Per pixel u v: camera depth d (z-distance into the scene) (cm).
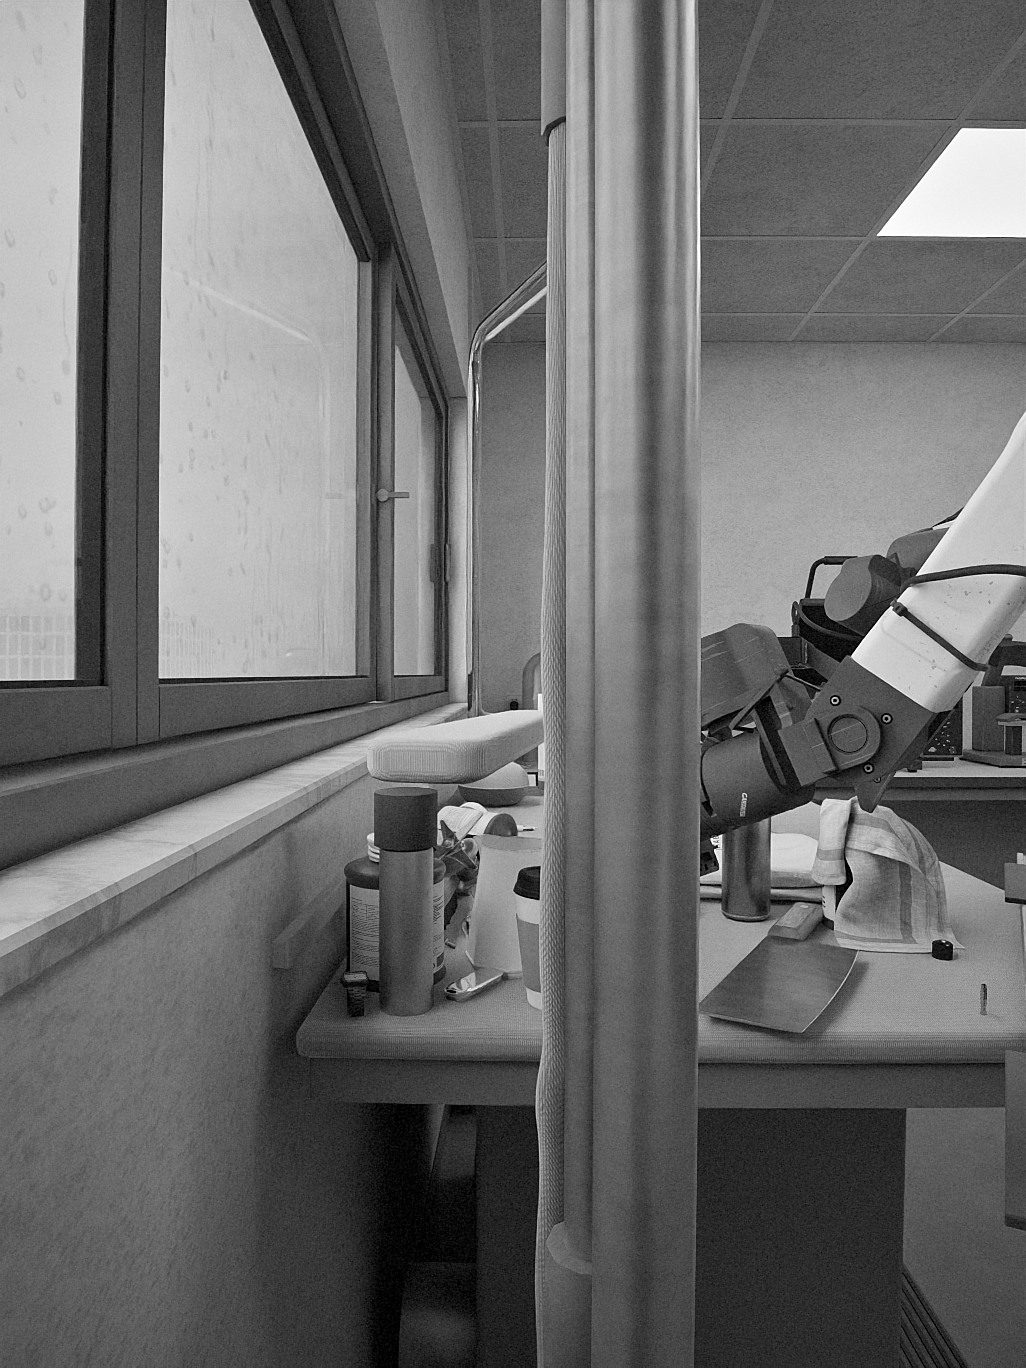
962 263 291.3
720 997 67.8
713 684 54.7
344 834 96.6
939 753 313.9
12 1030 34.1
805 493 365.0
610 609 14.0
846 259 290.0
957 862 363.9
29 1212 35.1
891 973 76.3
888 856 82.9
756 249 283.9
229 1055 59.3
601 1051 14.3
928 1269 160.8
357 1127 103.4
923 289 312.0
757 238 276.0
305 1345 78.6
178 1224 50.2
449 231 217.6
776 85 202.7
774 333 355.1
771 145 226.7
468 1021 66.0
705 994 71.6
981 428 362.8
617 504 13.9
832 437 364.5
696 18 14.3
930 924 85.7
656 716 13.7
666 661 13.7
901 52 190.5
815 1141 93.0
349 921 73.8
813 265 294.7
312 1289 81.4
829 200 253.3
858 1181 92.9
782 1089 64.3
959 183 242.0
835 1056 63.2
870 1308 92.9
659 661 13.7
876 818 84.5
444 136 203.9
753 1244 93.2
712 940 86.2
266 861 67.9
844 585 81.4
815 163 234.6
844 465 364.5
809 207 257.4
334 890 85.8
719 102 209.3
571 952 26.1
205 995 55.0
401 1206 138.7
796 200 253.7
